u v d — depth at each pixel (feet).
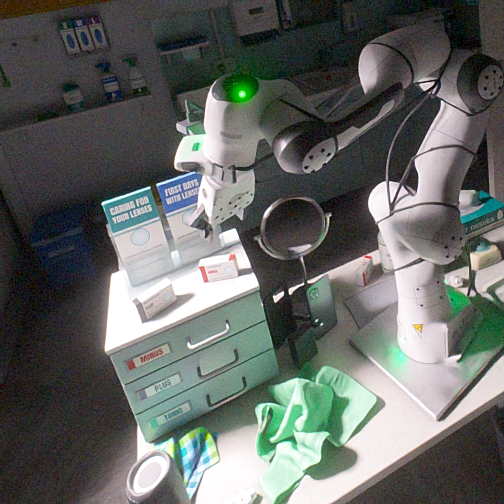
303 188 9.496
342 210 9.935
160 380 2.896
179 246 3.336
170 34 9.449
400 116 10.133
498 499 4.426
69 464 5.448
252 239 9.413
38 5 8.365
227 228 8.970
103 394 6.329
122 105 9.398
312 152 2.146
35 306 8.449
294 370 3.377
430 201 2.852
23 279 8.669
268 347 3.197
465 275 4.041
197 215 2.533
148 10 9.198
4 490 5.277
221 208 2.536
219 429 3.030
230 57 10.061
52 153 9.051
